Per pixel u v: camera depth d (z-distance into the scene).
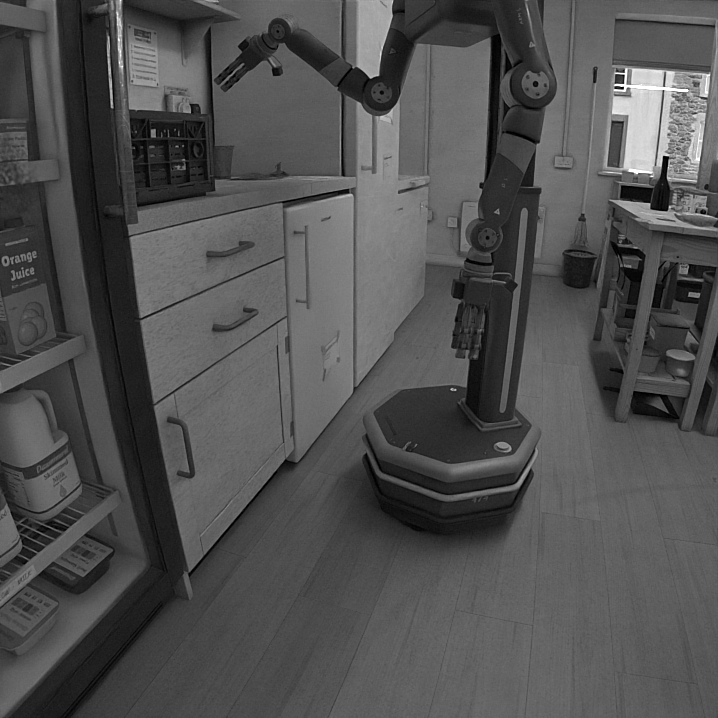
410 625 1.076
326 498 1.516
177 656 0.977
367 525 1.403
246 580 1.197
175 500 1.014
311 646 1.021
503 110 1.132
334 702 0.907
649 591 1.126
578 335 2.882
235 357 1.188
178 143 0.961
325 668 0.969
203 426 1.098
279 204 1.295
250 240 1.184
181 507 1.036
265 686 0.924
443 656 0.996
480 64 3.880
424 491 1.277
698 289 3.533
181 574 1.050
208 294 1.051
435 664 0.977
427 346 2.702
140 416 0.885
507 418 1.401
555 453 1.735
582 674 0.930
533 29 0.843
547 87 0.878
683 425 1.840
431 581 1.202
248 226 1.166
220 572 1.218
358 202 1.870
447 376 2.348
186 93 1.789
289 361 1.496
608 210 3.859
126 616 0.884
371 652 1.008
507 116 0.931
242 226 1.141
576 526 1.373
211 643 1.015
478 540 1.338
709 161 2.128
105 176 0.731
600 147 3.807
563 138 3.879
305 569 1.240
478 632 1.052
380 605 1.132
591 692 0.889
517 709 0.869
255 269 1.232
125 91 0.663
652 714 0.827
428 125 4.189
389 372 2.388
